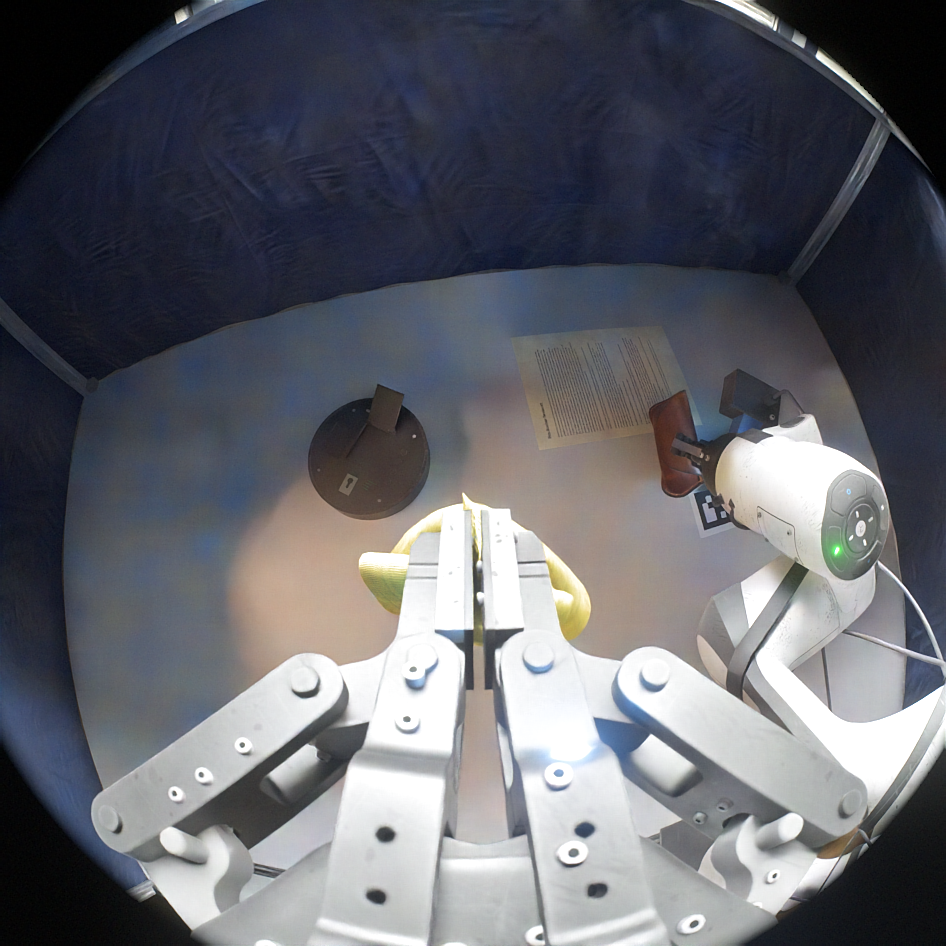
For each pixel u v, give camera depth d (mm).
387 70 329
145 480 619
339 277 694
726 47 246
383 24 255
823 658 261
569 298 729
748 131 402
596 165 523
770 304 749
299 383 674
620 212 630
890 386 539
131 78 163
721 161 485
